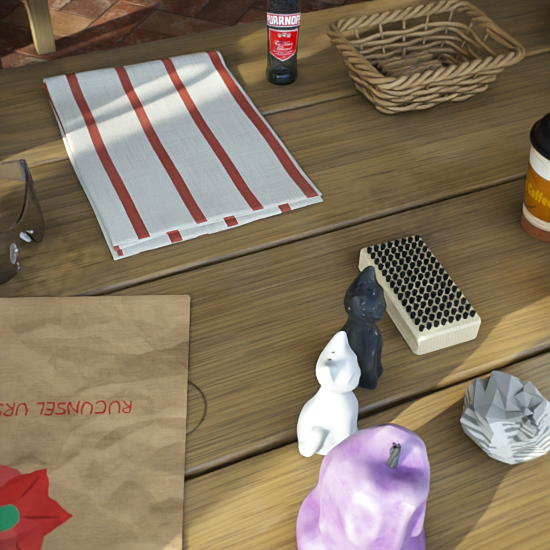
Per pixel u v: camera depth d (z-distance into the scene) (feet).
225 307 2.506
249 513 2.020
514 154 3.099
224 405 2.248
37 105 3.252
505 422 2.052
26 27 8.748
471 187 2.955
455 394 2.294
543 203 2.641
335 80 3.437
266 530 1.989
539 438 2.072
